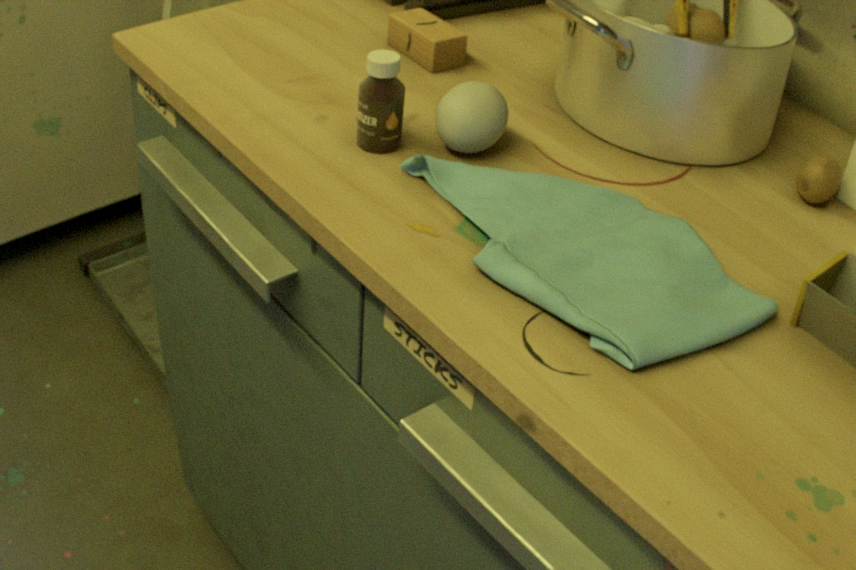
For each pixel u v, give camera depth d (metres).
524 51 1.040
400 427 0.708
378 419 0.813
